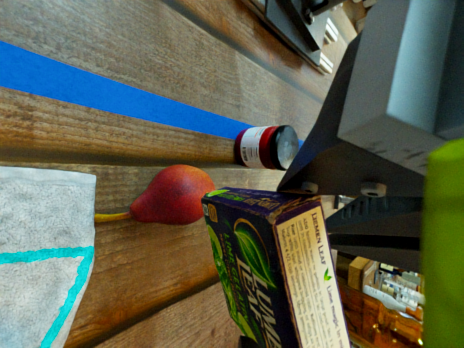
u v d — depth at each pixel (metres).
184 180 0.199
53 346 0.165
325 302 0.086
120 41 0.205
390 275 1.774
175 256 0.271
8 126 0.163
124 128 0.213
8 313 0.169
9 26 0.161
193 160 0.275
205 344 0.327
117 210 0.216
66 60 0.180
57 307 0.168
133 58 0.214
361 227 0.108
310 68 0.471
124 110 0.211
